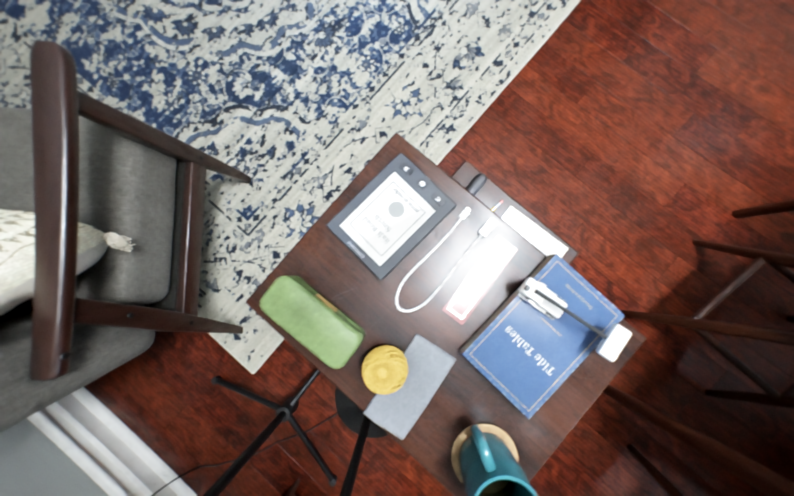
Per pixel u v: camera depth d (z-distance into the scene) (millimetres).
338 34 1067
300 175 1032
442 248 457
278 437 976
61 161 491
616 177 1009
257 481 968
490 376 418
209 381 996
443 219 461
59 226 490
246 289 1010
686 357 960
